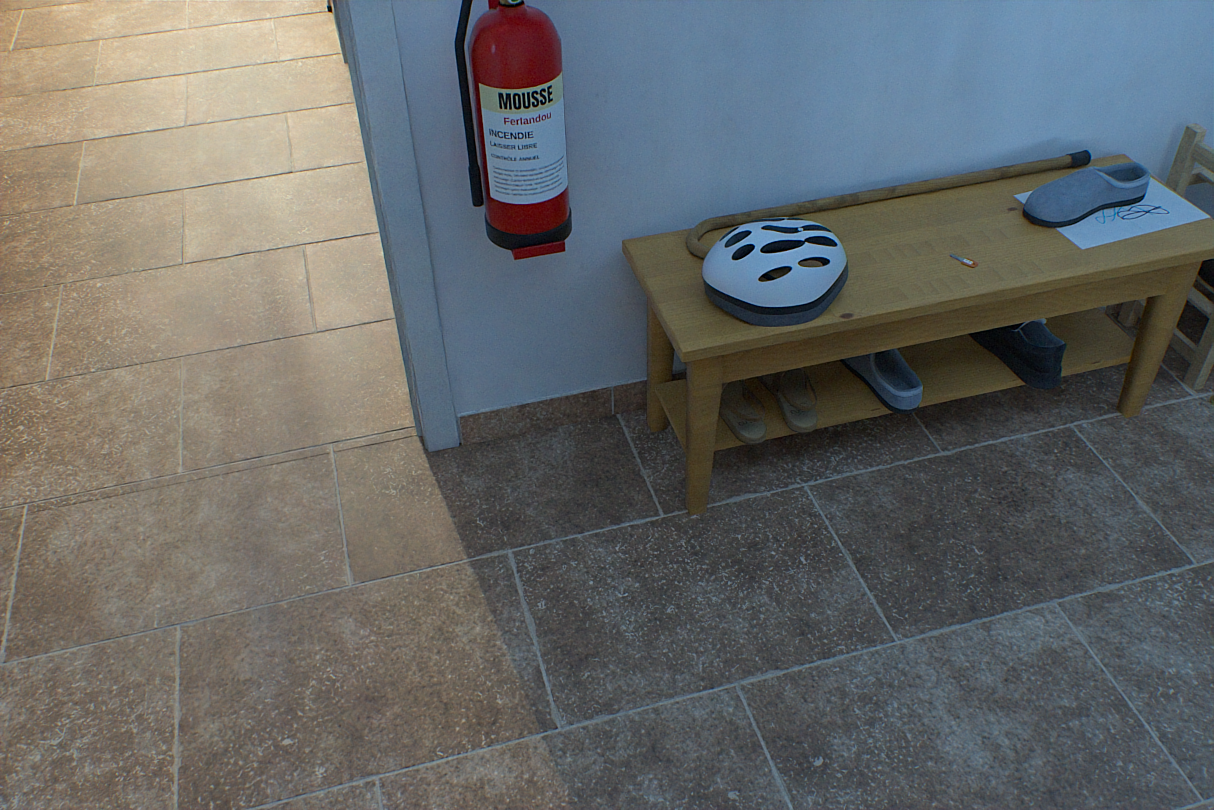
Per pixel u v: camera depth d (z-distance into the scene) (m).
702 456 2.056
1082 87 2.181
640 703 1.838
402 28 1.737
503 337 2.183
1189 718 1.795
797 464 2.259
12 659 1.932
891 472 2.236
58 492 2.243
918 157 2.180
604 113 1.929
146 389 2.484
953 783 1.717
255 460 2.302
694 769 1.745
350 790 1.730
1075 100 2.197
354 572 2.066
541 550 2.098
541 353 2.235
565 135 1.797
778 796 1.707
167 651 1.938
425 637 1.950
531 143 1.738
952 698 1.833
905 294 1.932
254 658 1.923
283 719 1.829
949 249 2.036
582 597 2.010
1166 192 2.171
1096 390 2.414
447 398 2.228
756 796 1.708
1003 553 2.068
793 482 2.220
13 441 2.362
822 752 1.763
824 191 2.170
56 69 3.799
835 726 1.798
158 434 2.369
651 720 1.813
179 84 3.687
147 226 3.011
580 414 2.358
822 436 2.321
